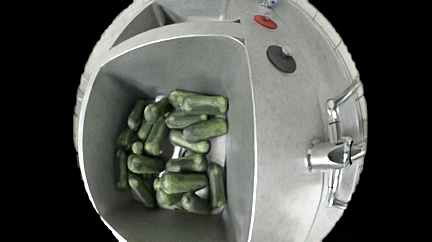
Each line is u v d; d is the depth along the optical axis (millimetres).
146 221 215
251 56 169
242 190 179
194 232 225
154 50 191
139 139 327
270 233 115
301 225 116
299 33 170
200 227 254
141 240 122
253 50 172
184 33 174
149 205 289
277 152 140
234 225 203
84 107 127
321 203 119
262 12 220
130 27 223
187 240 185
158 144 316
